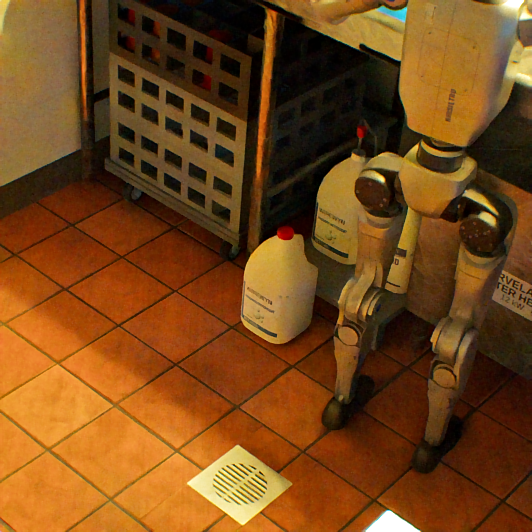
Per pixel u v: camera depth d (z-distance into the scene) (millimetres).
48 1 3043
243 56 2757
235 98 2928
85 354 2877
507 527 2533
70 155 3392
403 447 2700
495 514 2560
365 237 2436
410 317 3070
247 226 3091
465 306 2417
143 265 3169
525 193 2440
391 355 2948
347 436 2716
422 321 2858
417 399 2828
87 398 2757
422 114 2131
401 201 2290
